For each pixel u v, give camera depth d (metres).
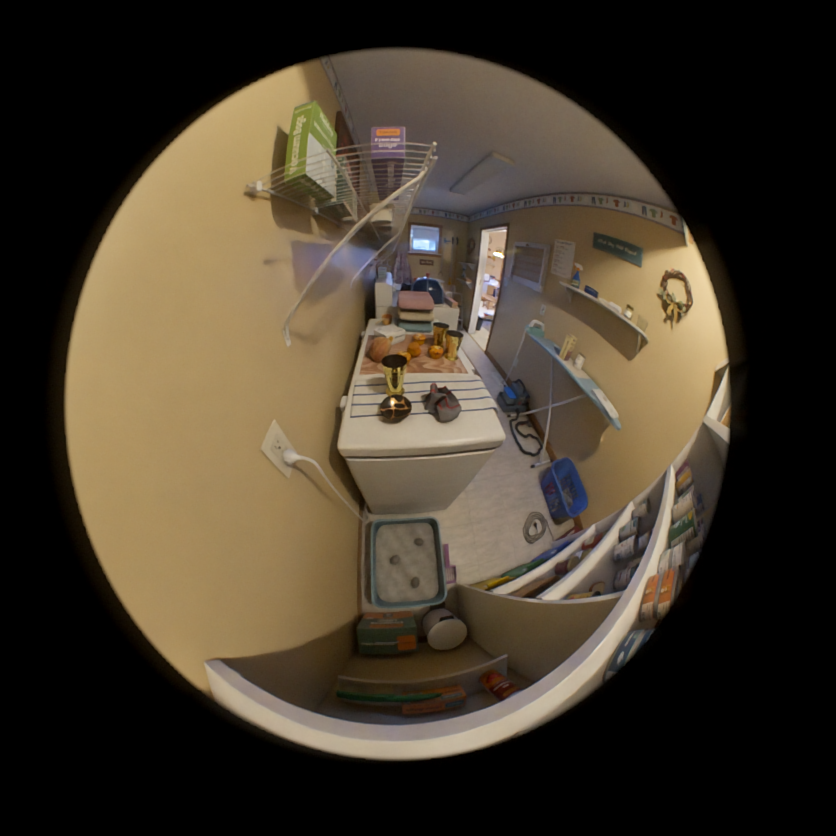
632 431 0.370
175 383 0.077
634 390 0.358
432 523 0.949
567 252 0.653
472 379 0.681
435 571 0.735
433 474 0.611
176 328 0.066
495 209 1.320
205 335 0.116
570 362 0.910
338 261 0.618
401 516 1.054
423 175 0.129
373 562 0.737
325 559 0.408
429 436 0.496
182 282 0.052
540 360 1.424
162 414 0.057
